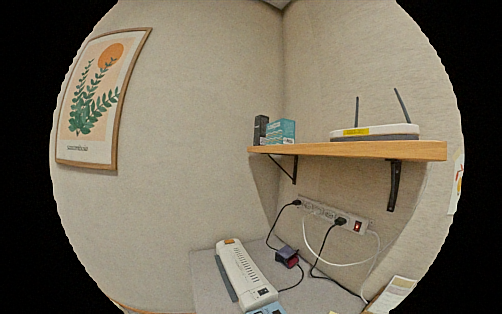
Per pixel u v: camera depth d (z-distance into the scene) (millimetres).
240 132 594
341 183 390
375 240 246
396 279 116
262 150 449
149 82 390
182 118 473
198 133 507
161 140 437
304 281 342
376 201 274
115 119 321
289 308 229
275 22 671
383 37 198
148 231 401
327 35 400
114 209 329
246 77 595
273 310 203
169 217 452
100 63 233
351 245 311
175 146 465
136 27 290
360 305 159
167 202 450
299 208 558
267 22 640
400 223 194
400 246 170
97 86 254
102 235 273
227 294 282
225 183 569
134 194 382
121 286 245
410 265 112
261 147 457
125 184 364
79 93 195
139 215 387
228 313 206
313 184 502
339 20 324
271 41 658
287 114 675
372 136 174
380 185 271
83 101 220
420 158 85
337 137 242
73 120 196
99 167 290
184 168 485
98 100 270
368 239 267
